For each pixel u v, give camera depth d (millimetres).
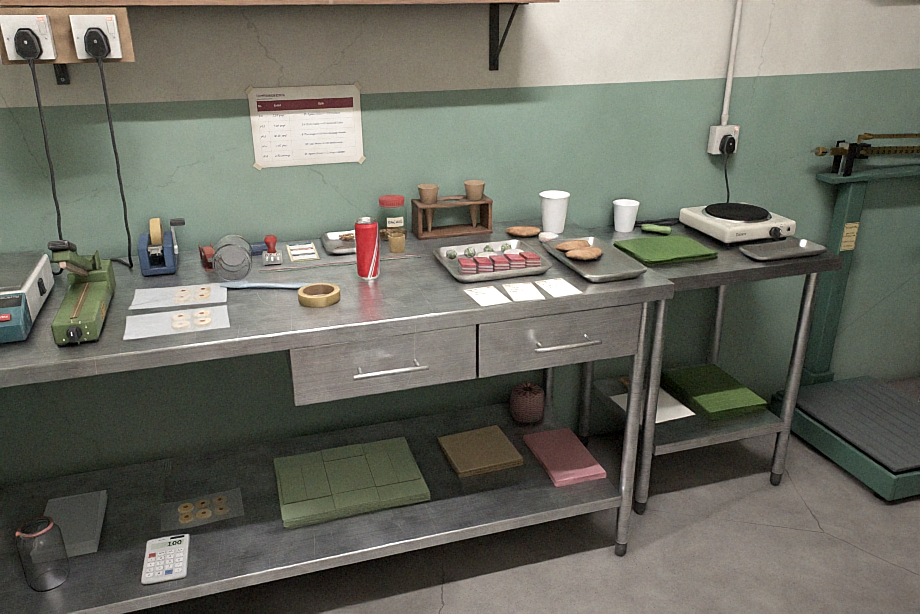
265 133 2036
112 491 2114
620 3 2202
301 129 2060
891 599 2019
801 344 2278
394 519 1990
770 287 2765
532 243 2129
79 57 1609
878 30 2499
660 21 2260
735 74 2401
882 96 2601
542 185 2341
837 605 1999
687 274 2030
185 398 2247
